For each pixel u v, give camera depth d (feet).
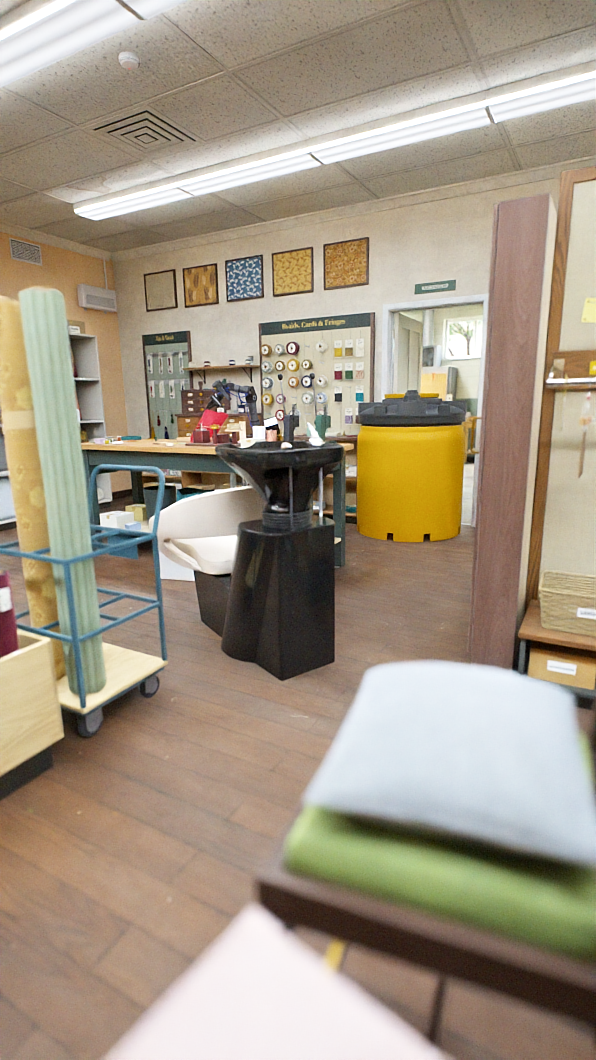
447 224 15.933
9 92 10.579
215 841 5.041
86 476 14.601
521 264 6.629
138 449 13.269
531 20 8.821
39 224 18.306
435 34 9.120
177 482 22.377
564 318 7.309
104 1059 3.374
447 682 2.654
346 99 11.020
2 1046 3.452
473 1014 3.588
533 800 2.042
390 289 17.104
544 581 7.741
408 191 15.946
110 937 4.147
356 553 14.517
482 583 7.676
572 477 7.663
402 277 16.854
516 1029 3.499
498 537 7.438
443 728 2.321
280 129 12.206
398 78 10.348
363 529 16.449
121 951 4.040
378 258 17.082
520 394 6.935
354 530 17.111
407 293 16.882
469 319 33.984
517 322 6.781
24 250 18.861
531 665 7.278
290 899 2.199
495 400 7.093
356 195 16.190
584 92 10.440
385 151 13.366
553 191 14.529
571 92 10.433
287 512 7.698
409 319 18.658
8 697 5.456
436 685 2.628
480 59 9.794
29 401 6.238
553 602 7.025
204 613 9.961
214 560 9.244
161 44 9.260
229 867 4.756
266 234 18.720
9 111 11.280
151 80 10.283
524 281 6.652
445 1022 3.544
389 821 2.200
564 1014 1.873
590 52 9.663
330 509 18.831
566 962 1.879
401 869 2.125
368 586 11.915
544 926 1.929
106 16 8.191
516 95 10.600
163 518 8.922
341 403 18.466
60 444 5.907
